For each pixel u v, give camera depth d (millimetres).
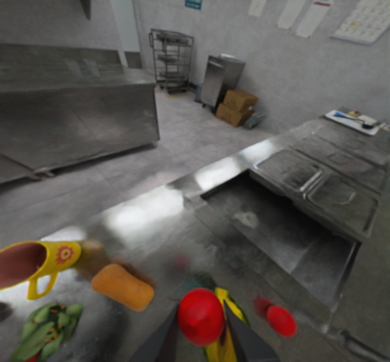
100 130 1136
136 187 1358
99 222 353
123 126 1224
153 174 1493
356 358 264
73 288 270
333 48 1425
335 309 314
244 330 105
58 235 322
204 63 2501
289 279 337
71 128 1015
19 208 1079
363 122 1058
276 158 649
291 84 1836
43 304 251
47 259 220
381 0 1115
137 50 3296
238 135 2280
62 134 1016
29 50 877
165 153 1734
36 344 212
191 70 2786
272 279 331
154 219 380
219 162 571
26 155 1001
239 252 359
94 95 907
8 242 935
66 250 265
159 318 262
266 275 335
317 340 276
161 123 2157
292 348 263
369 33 1237
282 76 1849
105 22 965
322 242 544
